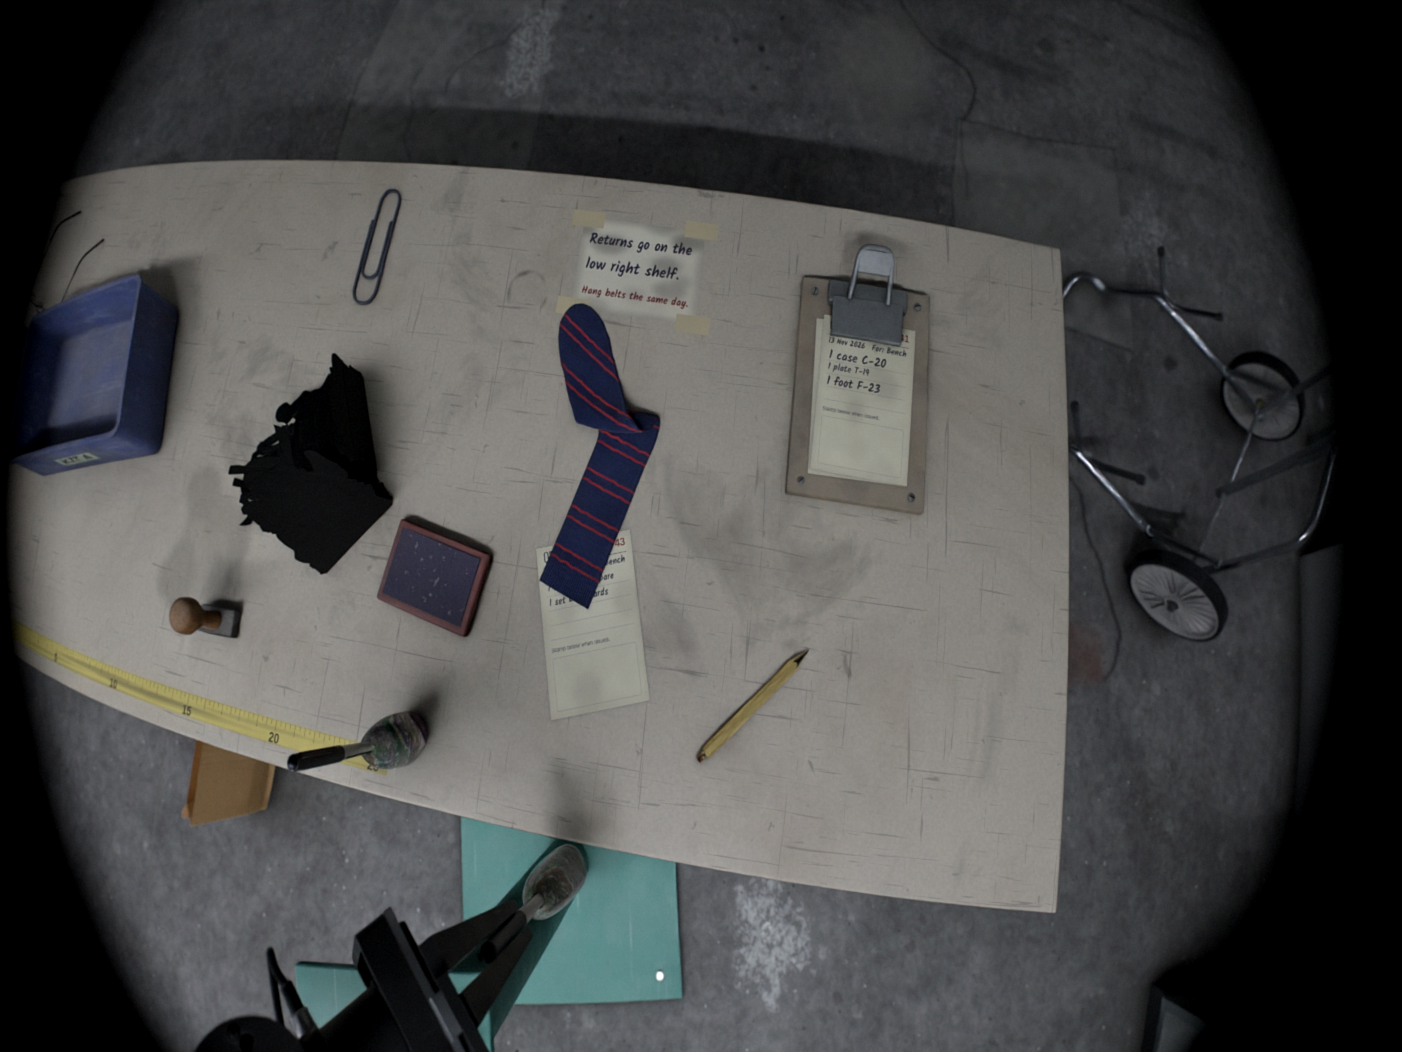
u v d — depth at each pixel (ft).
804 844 1.906
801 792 1.935
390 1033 0.964
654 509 2.120
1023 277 2.233
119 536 2.178
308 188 2.425
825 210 2.308
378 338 2.279
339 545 2.077
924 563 2.053
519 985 2.753
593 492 2.131
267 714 2.035
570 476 2.152
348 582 2.111
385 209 2.385
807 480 2.079
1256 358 4.546
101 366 2.311
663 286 2.271
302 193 2.422
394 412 2.221
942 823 1.900
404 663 2.053
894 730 1.959
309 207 2.407
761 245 2.290
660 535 2.102
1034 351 2.178
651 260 2.293
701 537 2.096
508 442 2.183
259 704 2.042
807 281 2.213
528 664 2.039
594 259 2.302
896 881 1.874
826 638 2.020
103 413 2.268
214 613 2.031
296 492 1.782
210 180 2.468
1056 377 2.157
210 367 2.292
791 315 2.234
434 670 2.046
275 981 1.008
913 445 2.088
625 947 4.505
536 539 2.115
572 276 2.294
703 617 2.047
